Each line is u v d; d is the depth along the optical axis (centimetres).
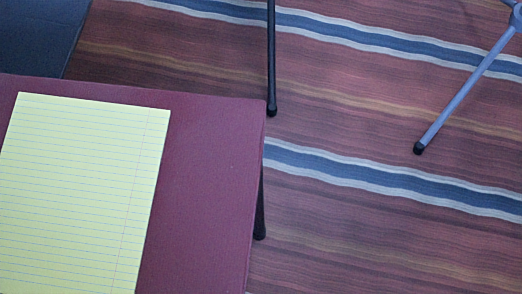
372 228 156.5
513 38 176.7
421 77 171.7
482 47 175.4
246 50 173.5
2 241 101.0
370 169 162.0
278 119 166.4
